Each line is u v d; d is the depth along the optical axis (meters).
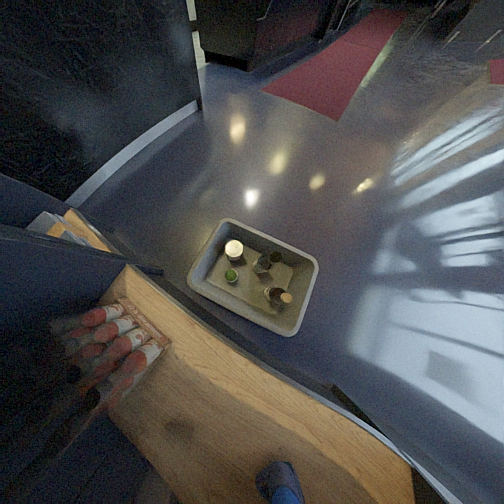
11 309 0.173
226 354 0.316
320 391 0.407
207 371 0.302
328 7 1.659
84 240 0.366
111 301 0.338
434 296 0.611
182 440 0.250
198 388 0.289
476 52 1.864
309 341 0.537
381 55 1.822
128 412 0.260
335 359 0.516
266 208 0.722
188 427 0.259
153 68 0.566
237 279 0.600
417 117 1.215
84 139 0.520
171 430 0.255
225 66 1.345
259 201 0.734
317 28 1.729
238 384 0.296
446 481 0.355
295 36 1.434
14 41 0.338
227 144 0.866
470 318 0.582
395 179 0.863
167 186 0.743
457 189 0.884
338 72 1.460
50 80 0.382
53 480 0.187
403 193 0.825
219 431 0.260
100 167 0.651
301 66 1.444
